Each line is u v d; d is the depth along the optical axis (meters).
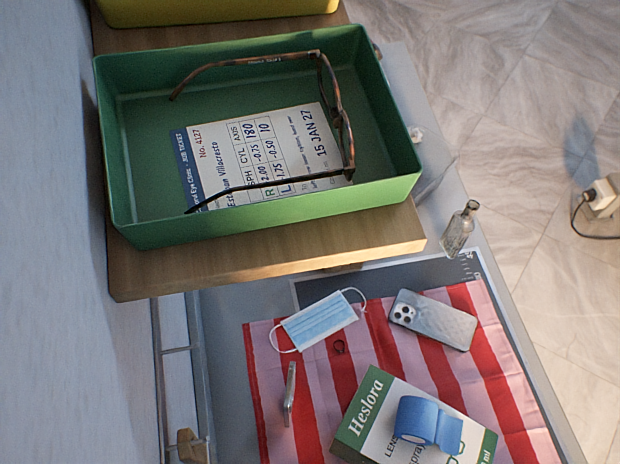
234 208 0.402
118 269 0.426
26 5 0.369
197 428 0.763
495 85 2.438
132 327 0.476
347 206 0.445
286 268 0.441
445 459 0.696
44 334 0.285
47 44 0.394
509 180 2.188
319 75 0.507
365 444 0.700
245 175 0.469
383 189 0.433
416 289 0.960
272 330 0.909
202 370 0.804
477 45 2.556
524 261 2.010
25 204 0.293
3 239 0.259
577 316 1.911
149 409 0.489
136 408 0.444
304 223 0.453
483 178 2.188
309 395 0.853
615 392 1.789
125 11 0.533
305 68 0.529
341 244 0.445
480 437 0.713
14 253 0.268
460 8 2.672
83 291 0.360
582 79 2.467
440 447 0.690
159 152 0.478
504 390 0.878
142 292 0.425
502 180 2.187
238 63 0.487
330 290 0.952
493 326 0.931
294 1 0.555
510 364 0.899
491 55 2.527
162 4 0.532
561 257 2.024
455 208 1.048
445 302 0.949
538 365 0.902
